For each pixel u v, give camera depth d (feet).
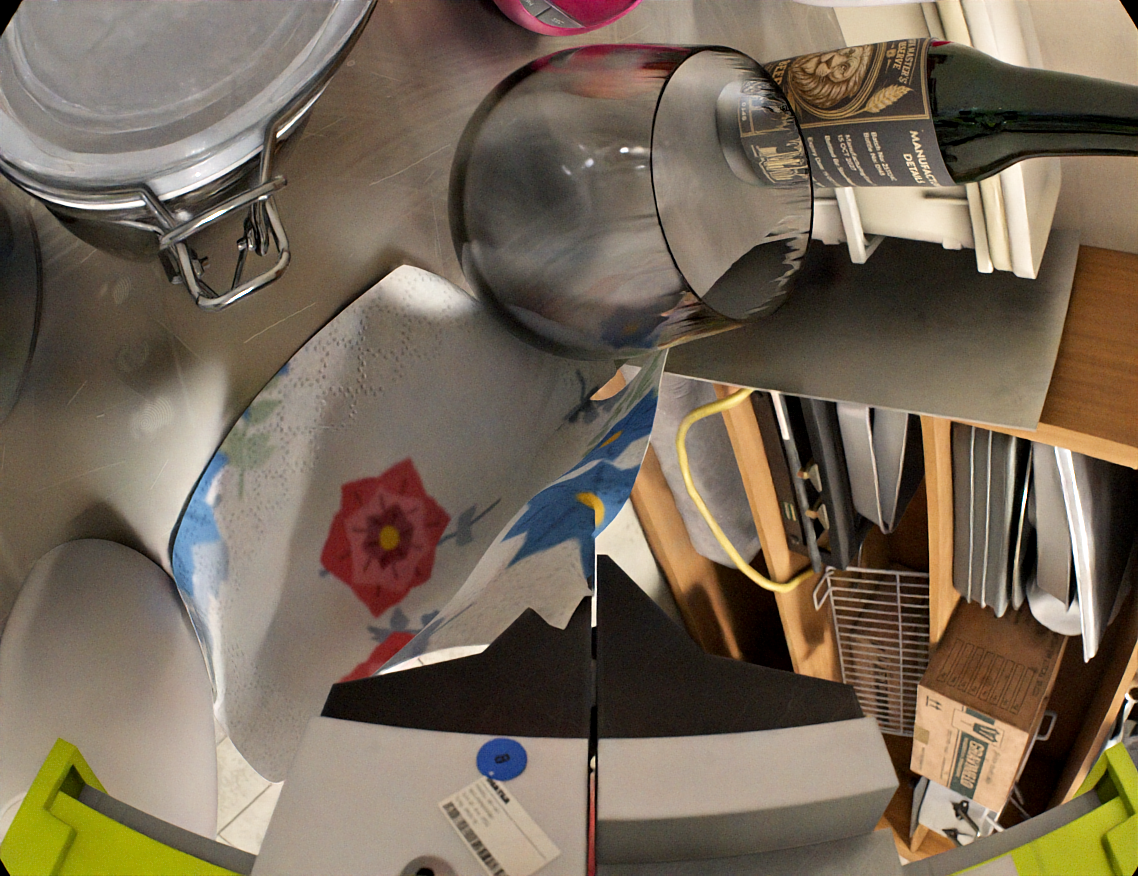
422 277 0.631
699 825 0.200
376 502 0.686
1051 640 2.451
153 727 0.341
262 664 0.620
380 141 0.613
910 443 3.502
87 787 0.219
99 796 0.217
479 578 0.451
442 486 0.722
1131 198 1.856
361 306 0.614
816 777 0.204
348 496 0.666
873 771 0.201
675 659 0.290
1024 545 2.588
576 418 0.994
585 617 0.338
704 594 5.415
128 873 0.174
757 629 6.076
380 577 0.705
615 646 0.305
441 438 0.700
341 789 0.204
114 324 0.478
